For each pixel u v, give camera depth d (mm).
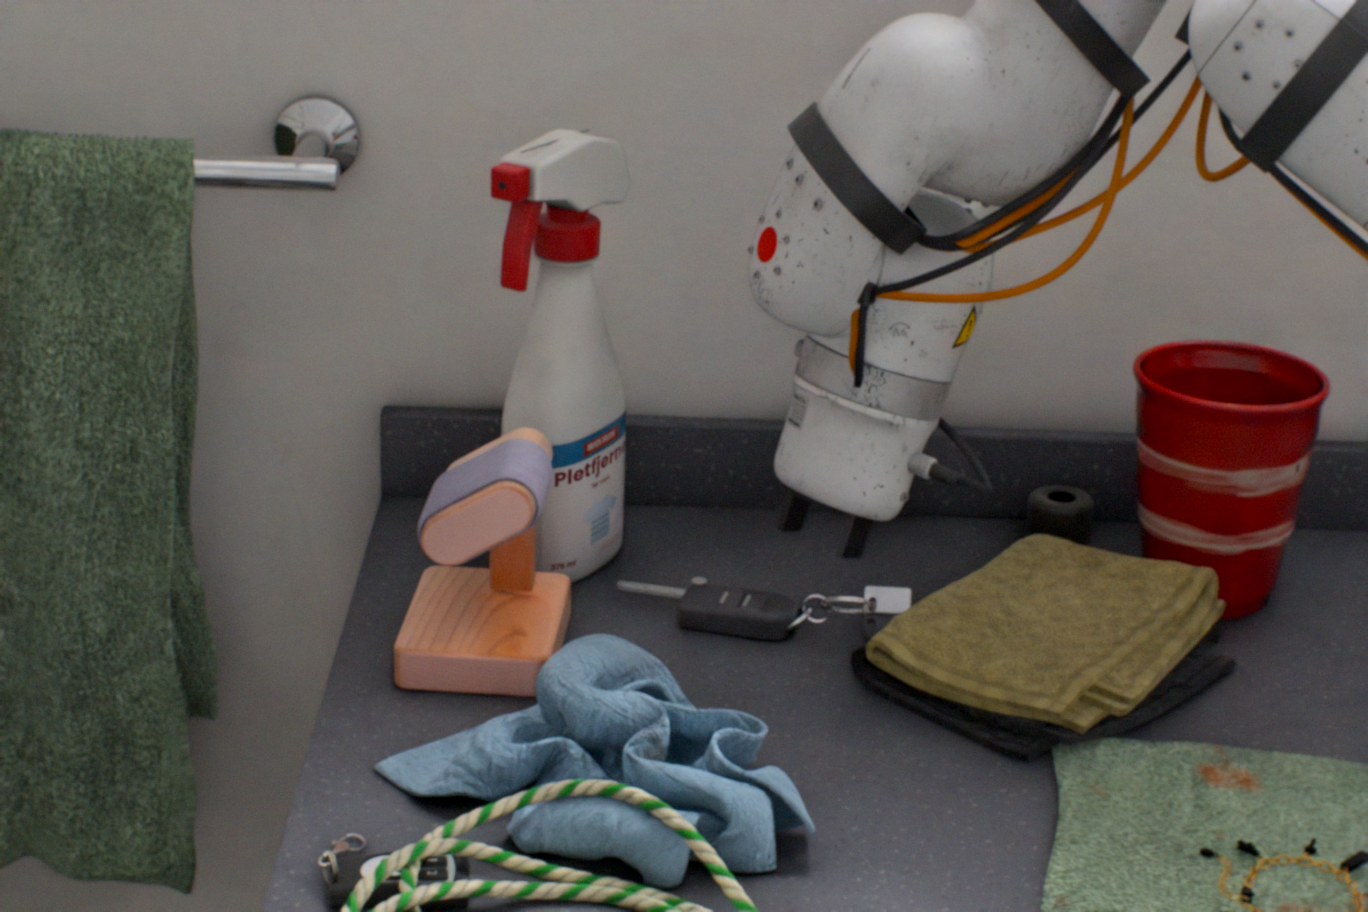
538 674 1370
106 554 1601
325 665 1710
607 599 1535
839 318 1423
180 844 1660
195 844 1758
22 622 1610
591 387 1518
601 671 1379
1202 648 1479
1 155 1510
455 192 1596
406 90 1575
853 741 1401
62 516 1577
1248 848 1307
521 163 1448
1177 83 1567
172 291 1532
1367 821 1342
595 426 1526
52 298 1531
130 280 1535
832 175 1380
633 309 1621
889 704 1437
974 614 1458
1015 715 1395
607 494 1553
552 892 1255
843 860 1298
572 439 1513
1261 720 1435
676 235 1604
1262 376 1559
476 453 1474
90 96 1578
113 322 1546
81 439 1568
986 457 1635
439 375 1638
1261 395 1562
